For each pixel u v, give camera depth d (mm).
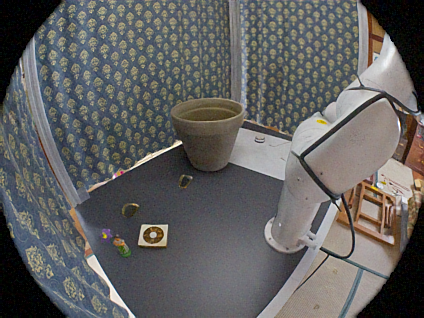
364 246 1099
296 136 297
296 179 244
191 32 710
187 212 551
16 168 158
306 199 246
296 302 882
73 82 460
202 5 679
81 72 462
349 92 210
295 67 754
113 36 485
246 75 961
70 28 361
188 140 620
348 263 1023
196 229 499
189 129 574
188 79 820
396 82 155
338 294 835
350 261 1031
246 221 514
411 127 1779
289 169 252
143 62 627
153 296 331
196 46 753
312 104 788
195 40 736
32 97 333
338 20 487
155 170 726
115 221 515
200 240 469
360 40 437
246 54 897
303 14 588
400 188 1537
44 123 392
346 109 190
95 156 611
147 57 627
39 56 331
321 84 705
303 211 347
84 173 601
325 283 946
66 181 504
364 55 462
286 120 913
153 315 290
